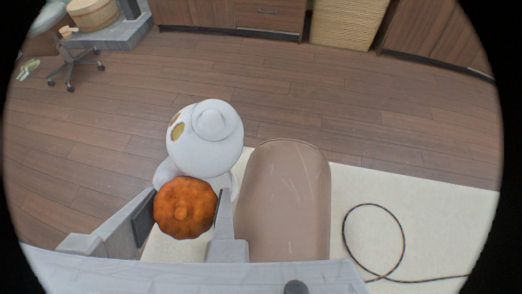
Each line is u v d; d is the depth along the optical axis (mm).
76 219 957
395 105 1294
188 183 117
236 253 72
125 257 94
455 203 401
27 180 1069
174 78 1468
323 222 281
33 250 56
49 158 1146
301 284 52
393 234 378
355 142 1155
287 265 60
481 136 1157
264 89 1387
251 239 260
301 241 250
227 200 117
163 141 1189
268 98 1343
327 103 1310
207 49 1638
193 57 1589
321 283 54
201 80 1448
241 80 1438
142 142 1189
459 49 1292
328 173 328
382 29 1482
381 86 1386
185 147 107
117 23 1760
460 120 1226
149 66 1553
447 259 344
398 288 327
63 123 1287
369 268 349
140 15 1799
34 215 960
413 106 1289
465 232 367
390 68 1487
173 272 56
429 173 1043
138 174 1083
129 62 1593
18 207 978
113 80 1487
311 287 53
